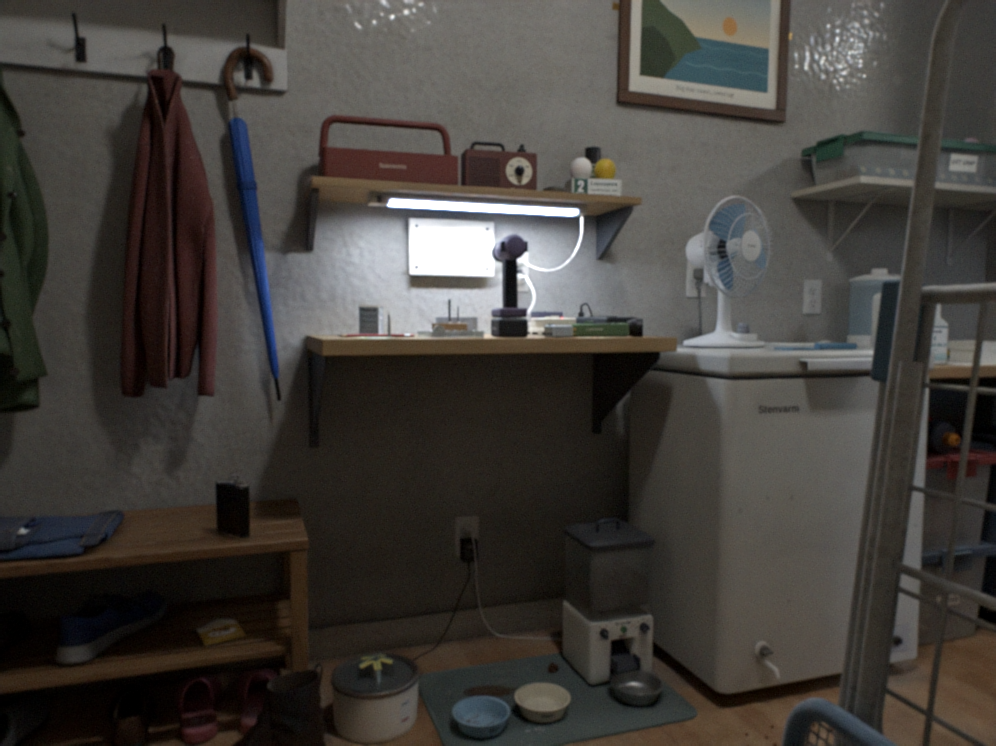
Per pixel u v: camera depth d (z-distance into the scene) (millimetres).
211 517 1752
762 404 1712
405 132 1990
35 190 1698
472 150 1895
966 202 2484
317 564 1992
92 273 1773
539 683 1784
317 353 1781
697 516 1807
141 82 1779
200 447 1877
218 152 1844
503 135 2079
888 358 541
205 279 1729
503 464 2145
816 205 2440
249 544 1548
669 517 1928
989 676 1915
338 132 1934
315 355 1834
